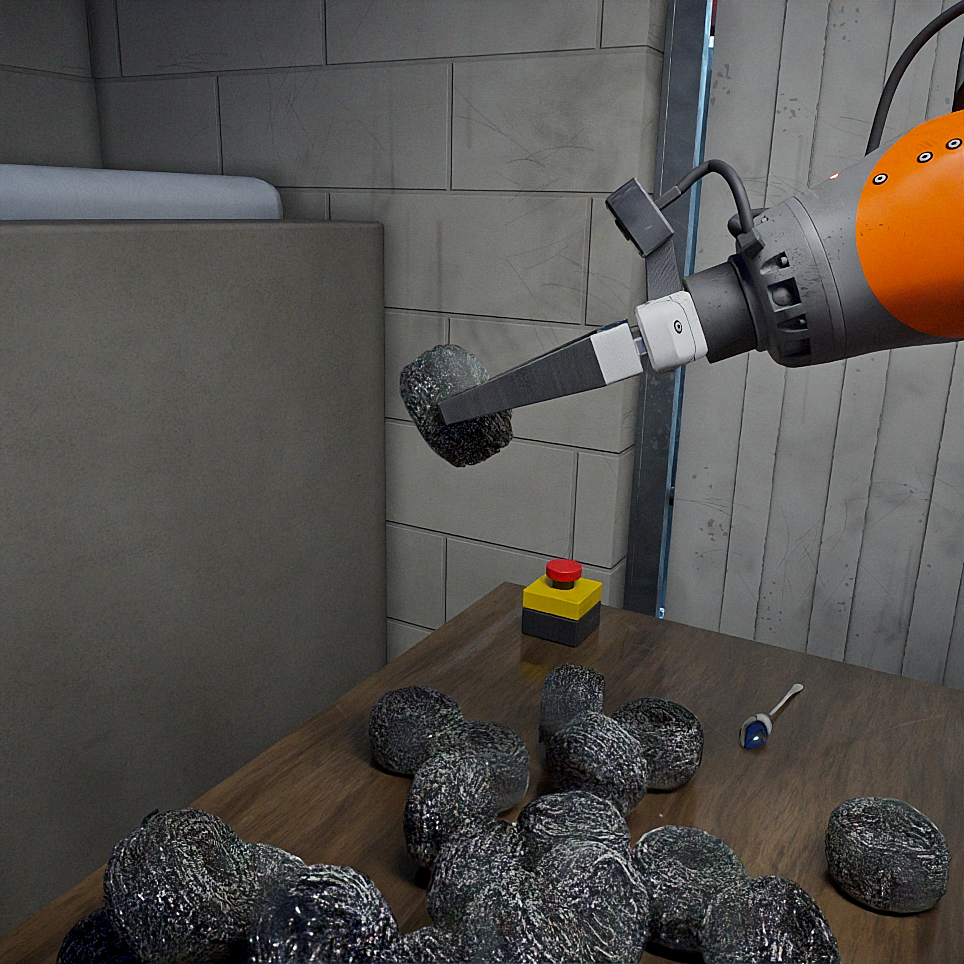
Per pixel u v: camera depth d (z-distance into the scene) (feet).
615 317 4.674
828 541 4.744
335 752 2.645
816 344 1.761
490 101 4.718
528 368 1.786
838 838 2.128
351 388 5.158
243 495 4.519
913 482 4.492
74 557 3.702
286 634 4.995
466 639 3.350
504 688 3.017
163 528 4.095
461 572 5.531
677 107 4.516
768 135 4.430
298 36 5.178
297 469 4.853
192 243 3.981
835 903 2.114
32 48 5.601
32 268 3.341
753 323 1.805
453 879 1.904
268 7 5.227
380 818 2.367
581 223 4.641
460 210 4.951
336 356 4.992
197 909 1.534
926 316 1.692
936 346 4.299
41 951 1.926
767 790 2.520
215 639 4.507
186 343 4.041
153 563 4.076
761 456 4.805
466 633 3.397
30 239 3.316
